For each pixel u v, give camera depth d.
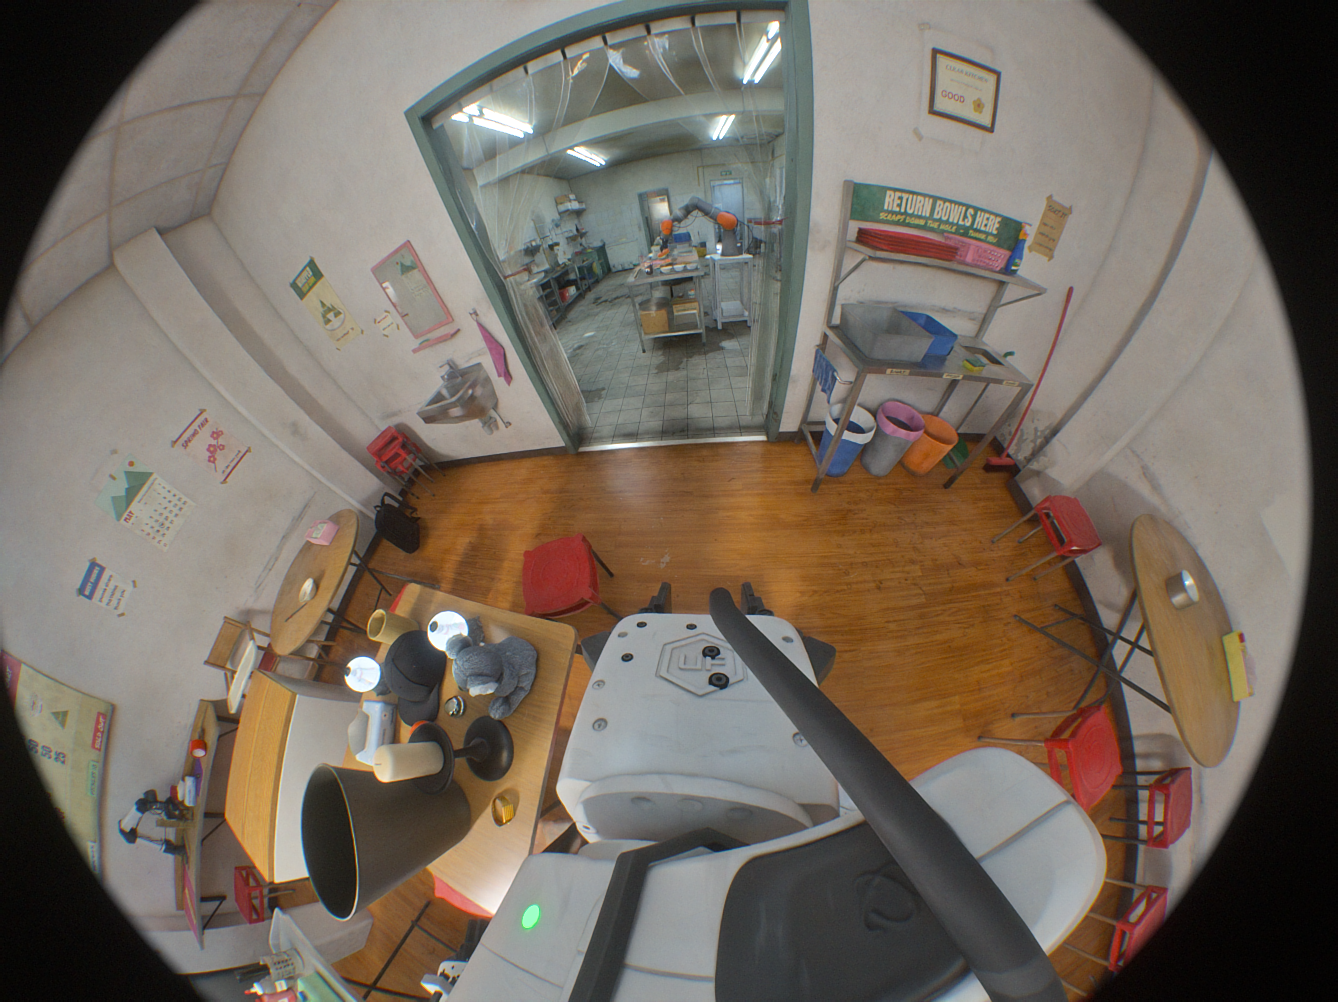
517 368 1.548
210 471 0.735
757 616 0.136
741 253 2.409
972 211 0.496
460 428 2.013
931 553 1.137
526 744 0.471
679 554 1.479
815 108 0.442
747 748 0.064
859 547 1.273
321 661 1.110
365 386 1.647
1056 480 0.808
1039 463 0.922
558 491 1.935
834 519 1.399
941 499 1.287
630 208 5.769
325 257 0.831
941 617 0.950
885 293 0.933
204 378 0.626
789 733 0.067
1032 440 1.020
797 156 0.598
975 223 0.525
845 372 1.324
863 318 1.009
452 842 0.302
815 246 0.863
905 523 1.274
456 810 0.351
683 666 0.104
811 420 1.641
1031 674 0.619
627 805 0.051
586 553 1.053
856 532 1.324
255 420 0.965
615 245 6.252
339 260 0.870
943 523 1.204
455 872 0.286
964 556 1.065
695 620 0.139
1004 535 1.035
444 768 0.326
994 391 1.109
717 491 1.672
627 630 0.136
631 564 1.498
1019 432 1.120
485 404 1.615
